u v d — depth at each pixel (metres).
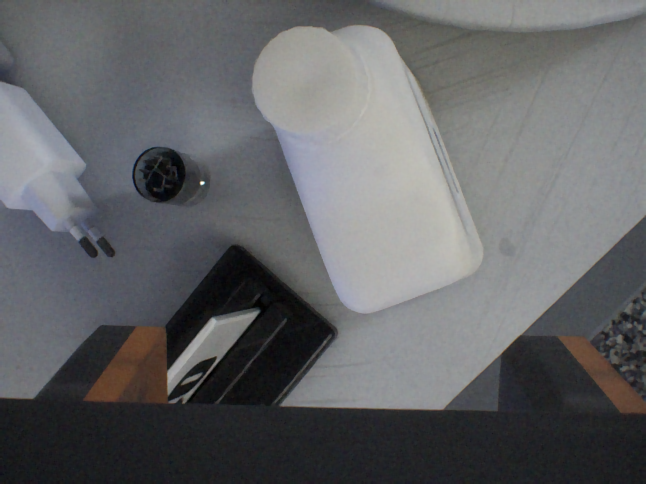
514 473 0.056
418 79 0.455
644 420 0.062
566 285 0.451
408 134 0.350
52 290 0.489
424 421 0.062
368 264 0.360
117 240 0.485
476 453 0.058
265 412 0.063
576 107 0.452
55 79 0.491
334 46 0.309
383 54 0.353
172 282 0.480
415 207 0.355
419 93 0.425
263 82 0.312
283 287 0.461
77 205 0.455
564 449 0.059
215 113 0.478
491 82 0.458
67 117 0.490
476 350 0.457
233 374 0.444
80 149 0.488
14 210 0.493
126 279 0.483
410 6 0.432
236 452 0.058
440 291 0.460
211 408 0.063
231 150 0.477
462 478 0.056
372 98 0.333
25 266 0.492
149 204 0.482
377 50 0.350
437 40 0.462
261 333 0.442
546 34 0.455
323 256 0.363
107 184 0.486
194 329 0.465
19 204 0.462
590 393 0.104
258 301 0.447
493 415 0.063
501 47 0.458
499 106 0.457
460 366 0.458
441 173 0.364
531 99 0.455
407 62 0.464
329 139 0.325
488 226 0.457
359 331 0.466
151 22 0.484
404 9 0.433
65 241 0.489
